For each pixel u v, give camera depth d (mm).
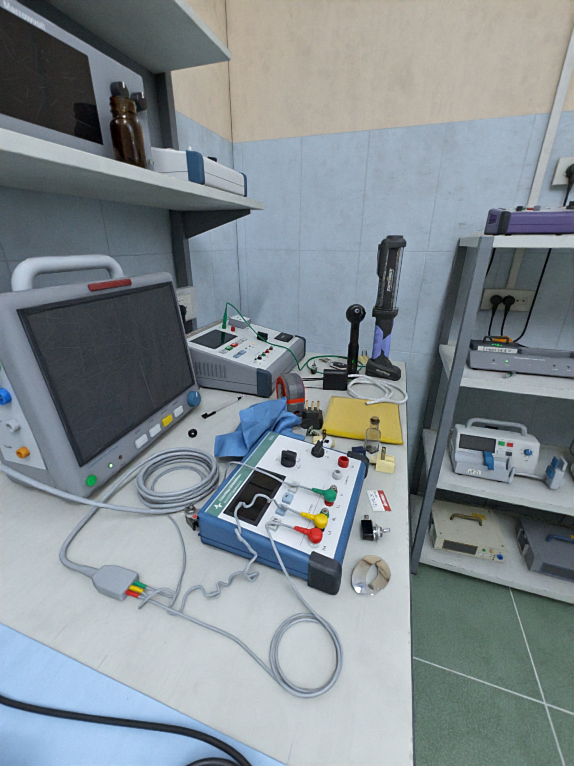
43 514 434
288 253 1402
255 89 1220
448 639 1100
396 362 983
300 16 1102
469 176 1114
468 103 1048
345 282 1371
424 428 1456
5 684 266
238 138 1300
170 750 232
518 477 1151
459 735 886
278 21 1125
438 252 1225
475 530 1301
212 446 579
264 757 229
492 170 1089
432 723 908
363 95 1126
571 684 989
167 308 593
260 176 1325
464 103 1051
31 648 290
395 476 506
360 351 1460
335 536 358
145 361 540
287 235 1376
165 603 328
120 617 315
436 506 1418
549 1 918
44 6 605
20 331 358
